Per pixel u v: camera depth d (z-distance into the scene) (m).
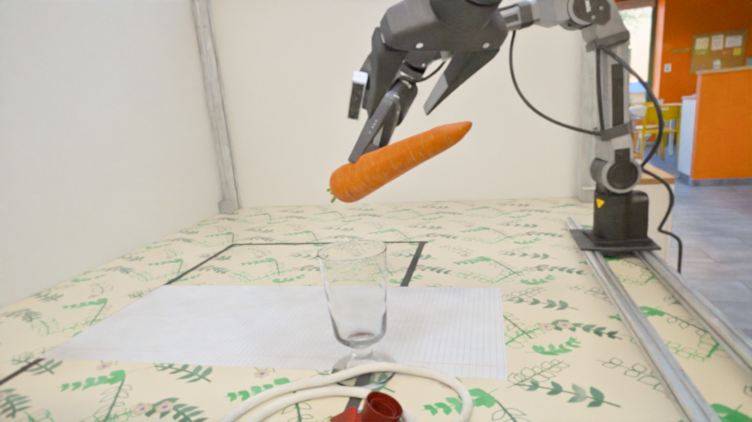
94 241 1.061
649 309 0.659
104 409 0.532
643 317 0.595
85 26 1.055
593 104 1.265
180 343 0.670
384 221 1.266
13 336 0.743
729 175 4.928
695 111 4.935
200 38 1.453
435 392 0.511
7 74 0.884
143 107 1.221
